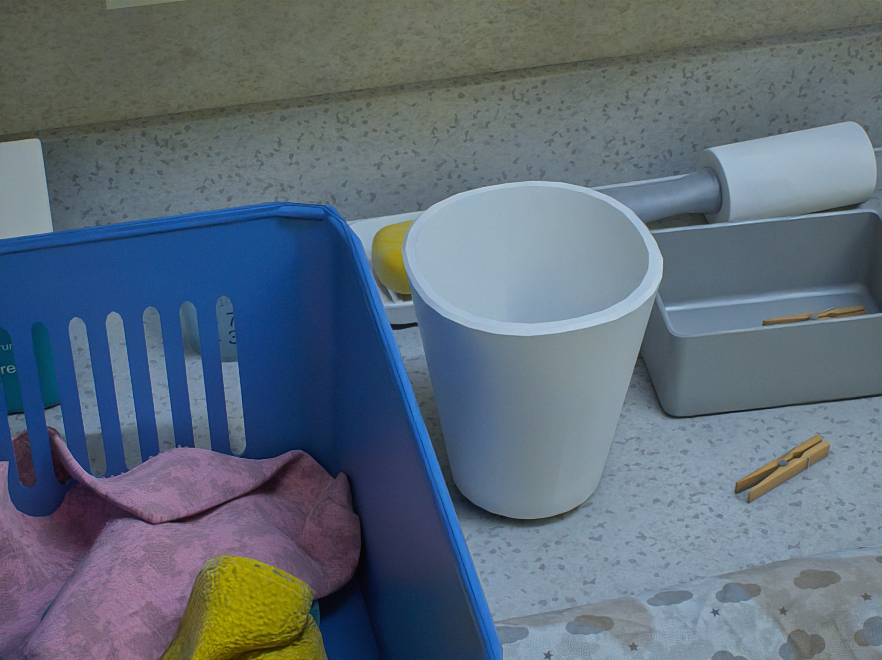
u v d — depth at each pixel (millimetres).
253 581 881
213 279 977
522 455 1000
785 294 1193
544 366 951
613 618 949
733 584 971
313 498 1039
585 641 940
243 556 942
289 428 1038
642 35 1246
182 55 1179
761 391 1107
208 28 1172
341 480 994
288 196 1238
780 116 1289
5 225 1071
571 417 984
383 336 883
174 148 1198
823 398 1118
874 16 1278
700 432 1103
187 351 1162
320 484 1043
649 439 1099
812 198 1239
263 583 881
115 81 1179
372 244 1189
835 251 1181
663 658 944
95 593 917
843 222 1168
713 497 1062
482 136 1244
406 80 1226
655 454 1089
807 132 1249
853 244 1180
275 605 879
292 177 1230
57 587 993
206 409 1121
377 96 1211
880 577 973
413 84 1221
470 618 759
